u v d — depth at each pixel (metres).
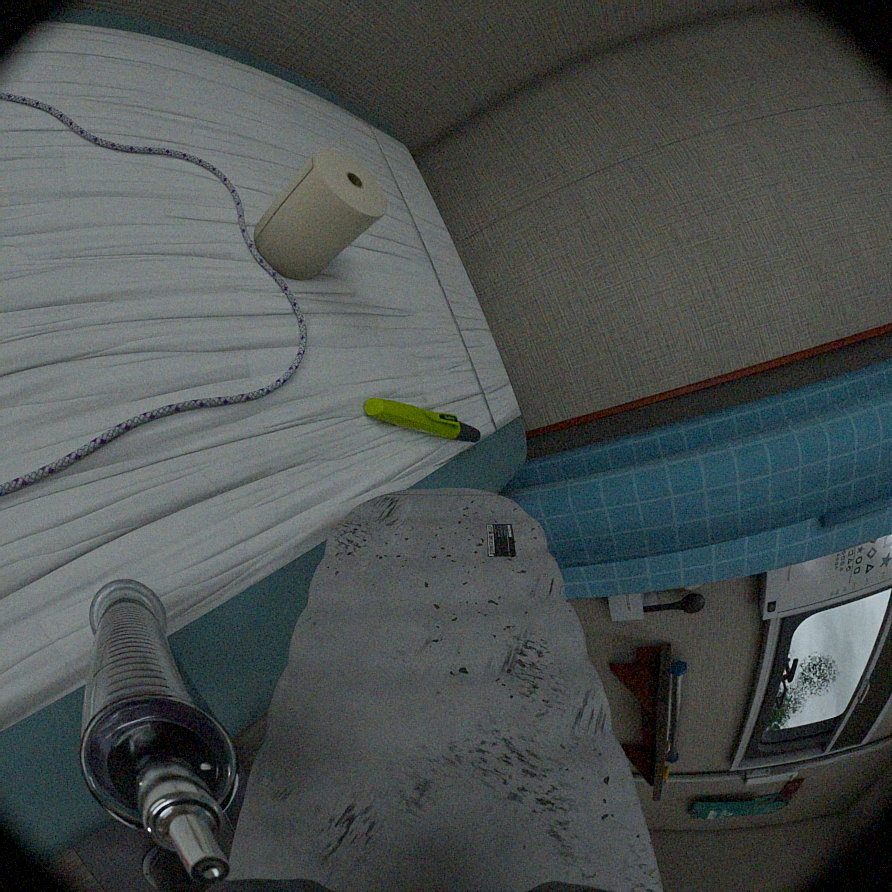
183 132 0.132
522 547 0.124
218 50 0.149
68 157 0.069
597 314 0.528
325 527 0.184
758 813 0.457
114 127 0.089
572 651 0.081
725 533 0.370
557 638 0.085
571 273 0.529
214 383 0.148
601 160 0.424
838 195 0.202
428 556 0.122
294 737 0.058
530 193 0.512
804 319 0.324
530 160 0.488
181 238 0.138
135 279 0.115
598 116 0.390
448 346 0.351
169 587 0.108
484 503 0.150
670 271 0.437
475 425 0.354
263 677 0.130
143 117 0.104
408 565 0.116
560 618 0.091
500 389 0.433
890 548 0.278
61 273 0.081
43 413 0.076
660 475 0.400
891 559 0.275
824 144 0.174
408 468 0.254
